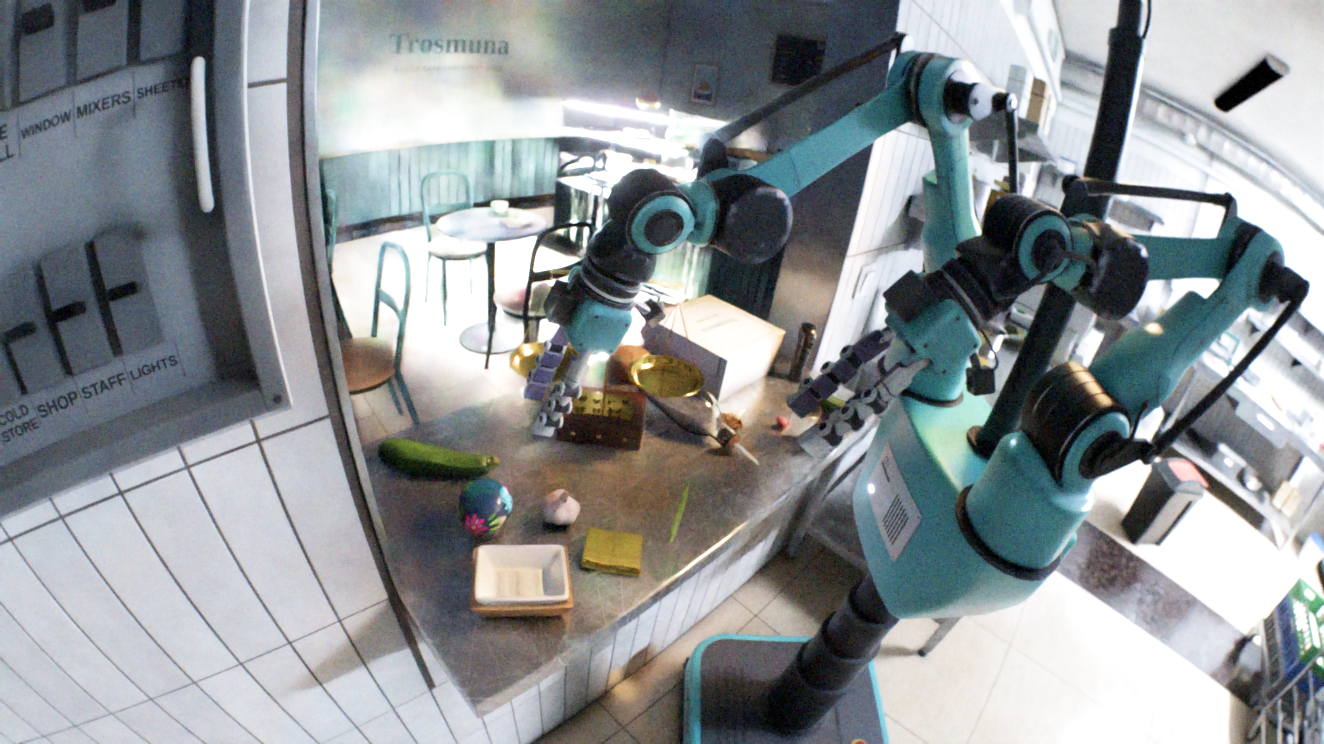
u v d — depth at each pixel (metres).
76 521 0.265
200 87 0.171
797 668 1.030
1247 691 0.968
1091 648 1.479
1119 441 0.385
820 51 4.625
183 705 0.402
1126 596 1.699
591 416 0.899
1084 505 0.435
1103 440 0.393
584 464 0.868
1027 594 0.586
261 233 0.329
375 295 1.999
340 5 3.340
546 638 0.586
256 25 0.246
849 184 1.020
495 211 2.784
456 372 2.735
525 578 0.632
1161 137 2.502
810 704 1.011
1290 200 1.529
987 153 1.725
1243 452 2.420
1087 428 0.399
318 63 3.506
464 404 2.509
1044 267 0.328
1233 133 1.881
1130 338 0.405
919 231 1.312
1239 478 2.266
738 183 0.478
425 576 0.632
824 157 0.534
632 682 1.431
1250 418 2.024
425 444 0.786
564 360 0.898
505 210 2.811
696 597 1.480
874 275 1.276
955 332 0.369
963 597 0.583
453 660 0.537
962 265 0.376
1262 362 2.175
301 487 0.450
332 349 0.416
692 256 3.530
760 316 3.266
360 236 4.445
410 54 4.060
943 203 0.610
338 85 3.749
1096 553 1.966
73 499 0.260
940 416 0.746
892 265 1.352
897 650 1.567
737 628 1.636
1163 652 1.368
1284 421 1.745
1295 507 1.884
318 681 0.568
